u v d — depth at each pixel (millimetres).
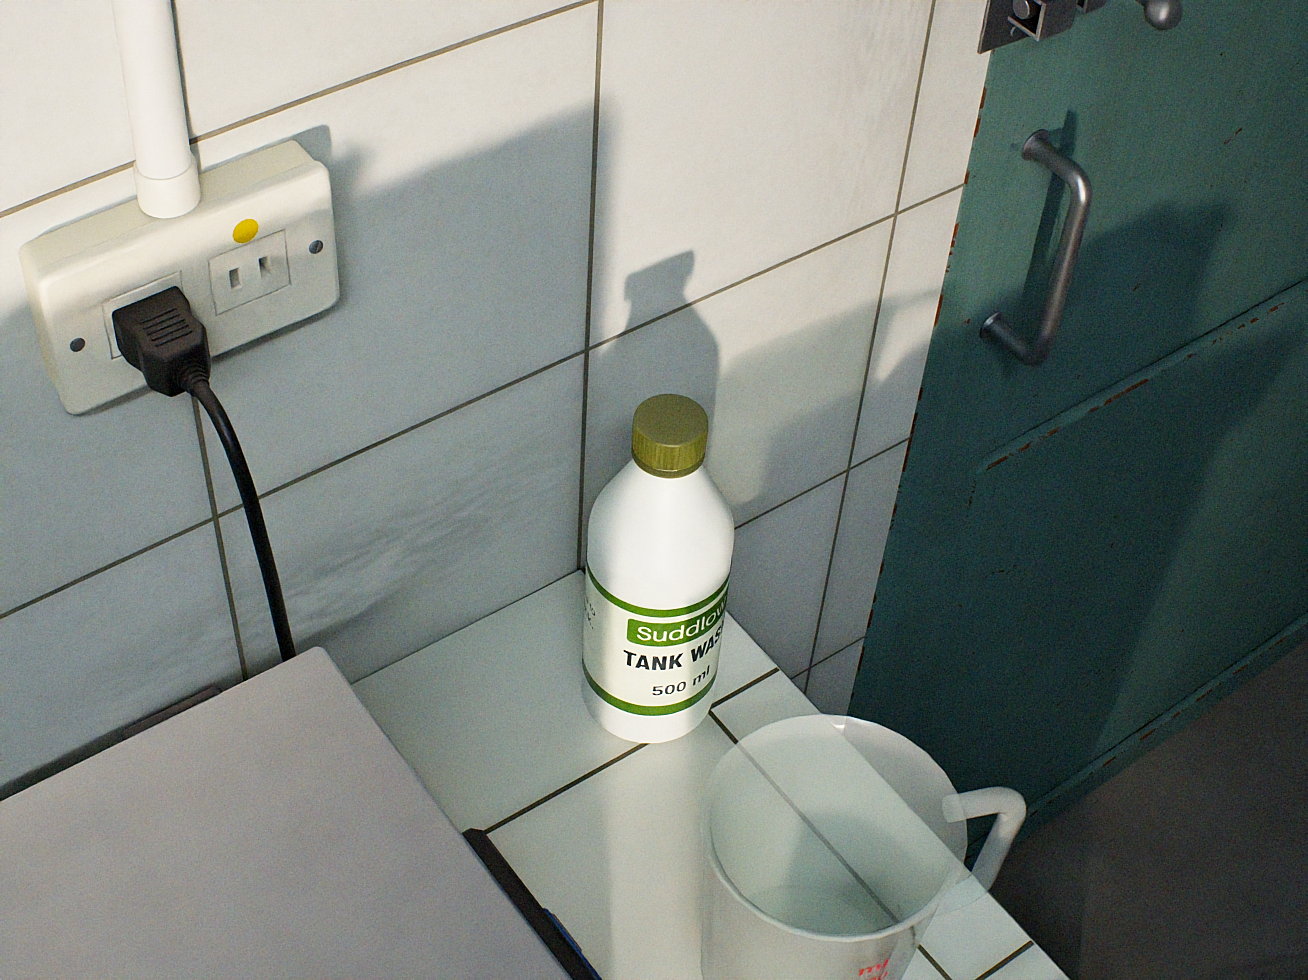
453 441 871
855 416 1085
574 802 901
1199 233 1253
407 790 550
